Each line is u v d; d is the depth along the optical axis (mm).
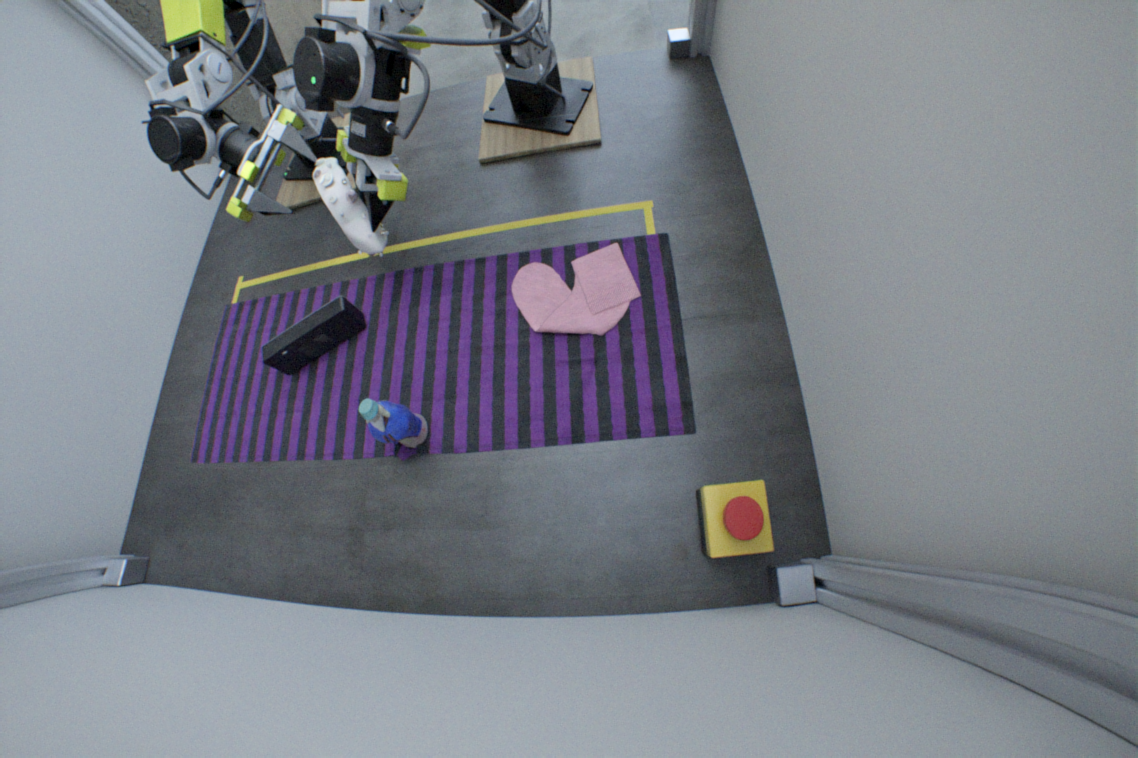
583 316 562
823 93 360
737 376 514
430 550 494
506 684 248
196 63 427
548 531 484
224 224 772
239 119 1355
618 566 461
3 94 478
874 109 289
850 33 299
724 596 434
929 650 215
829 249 395
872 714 159
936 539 261
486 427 537
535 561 474
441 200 683
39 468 474
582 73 729
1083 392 157
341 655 292
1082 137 149
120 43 570
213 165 780
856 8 284
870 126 298
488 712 205
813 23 352
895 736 140
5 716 190
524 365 558
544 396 539
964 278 224
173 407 632
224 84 471
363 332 615
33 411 473
